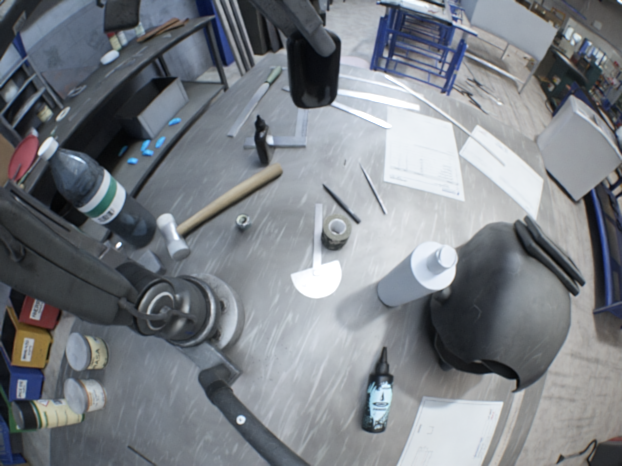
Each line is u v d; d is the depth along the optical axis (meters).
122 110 1.404
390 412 0.347
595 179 1.213
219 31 1.917
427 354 0.386
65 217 1.093
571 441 0.694
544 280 0.209
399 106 0.645
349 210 0.492
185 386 0.365
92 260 0.132
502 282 0.233
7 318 0.818
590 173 1.239
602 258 1.345
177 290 0.274
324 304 0.429
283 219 0.496
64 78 0.869
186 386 0.365
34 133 0.767
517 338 0.203
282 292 0.438
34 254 0.080
